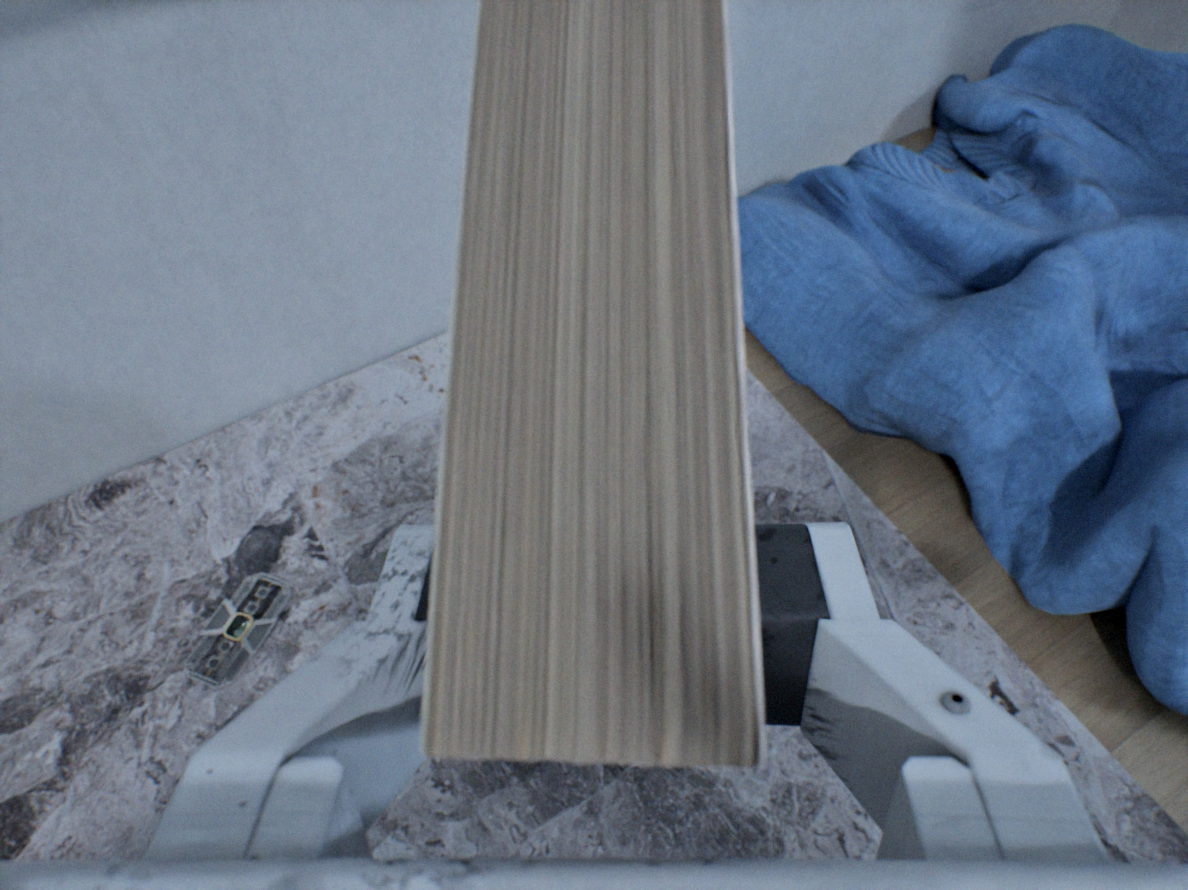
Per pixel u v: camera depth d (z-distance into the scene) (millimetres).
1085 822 71
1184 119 515
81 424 387
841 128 535
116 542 393
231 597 378
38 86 286
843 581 95
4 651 364
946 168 554
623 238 64
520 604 59
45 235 321
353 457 421
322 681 84
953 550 398
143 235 341
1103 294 408
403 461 420
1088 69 520
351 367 451
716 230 63
